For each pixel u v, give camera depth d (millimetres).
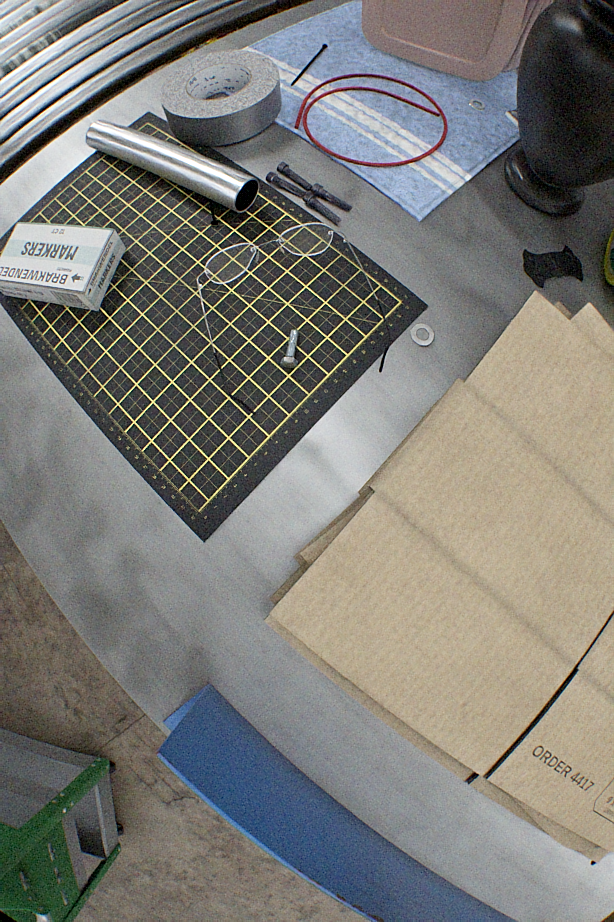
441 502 357
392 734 389
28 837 602
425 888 306
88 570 414
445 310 461
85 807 1036
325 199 484
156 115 511
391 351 452
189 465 430
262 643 405
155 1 611
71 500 426
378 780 380
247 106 450
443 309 461
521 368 377
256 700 395
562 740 320
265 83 457
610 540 351
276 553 419
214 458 431
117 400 440
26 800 750
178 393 442
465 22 437
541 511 356
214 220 467
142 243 472
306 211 478
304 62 528
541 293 466
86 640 402
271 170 492
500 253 474
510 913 337
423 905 270
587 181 404
